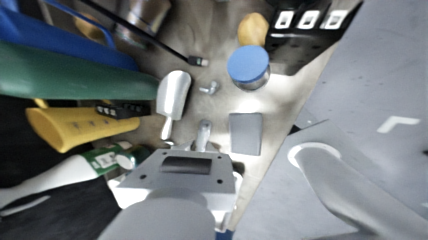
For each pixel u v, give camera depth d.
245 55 0.101
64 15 0.255
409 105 0.740
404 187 0.914
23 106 0.263
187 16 0.197
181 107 0.235
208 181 0.115
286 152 0.355
